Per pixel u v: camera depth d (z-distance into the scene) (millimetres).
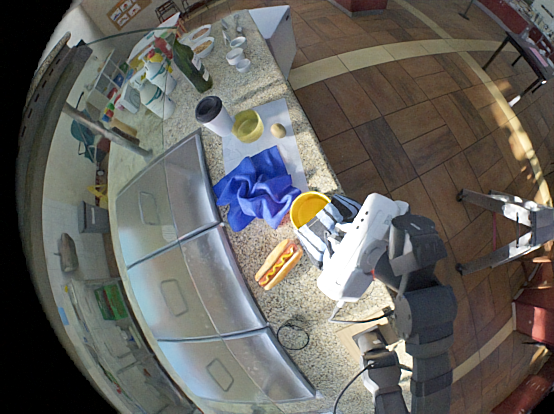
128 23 1489
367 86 1649
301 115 569
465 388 804
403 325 149
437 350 108
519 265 1176
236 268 451
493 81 1736
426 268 179
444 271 1246
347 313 431
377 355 291
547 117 1644
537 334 541
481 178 1418
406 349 132
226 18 769
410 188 1415
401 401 152
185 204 484
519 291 1089
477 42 1973
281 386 342
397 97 1618
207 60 665
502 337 962
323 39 1842
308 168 527
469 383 823
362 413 310
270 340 390
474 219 1335
